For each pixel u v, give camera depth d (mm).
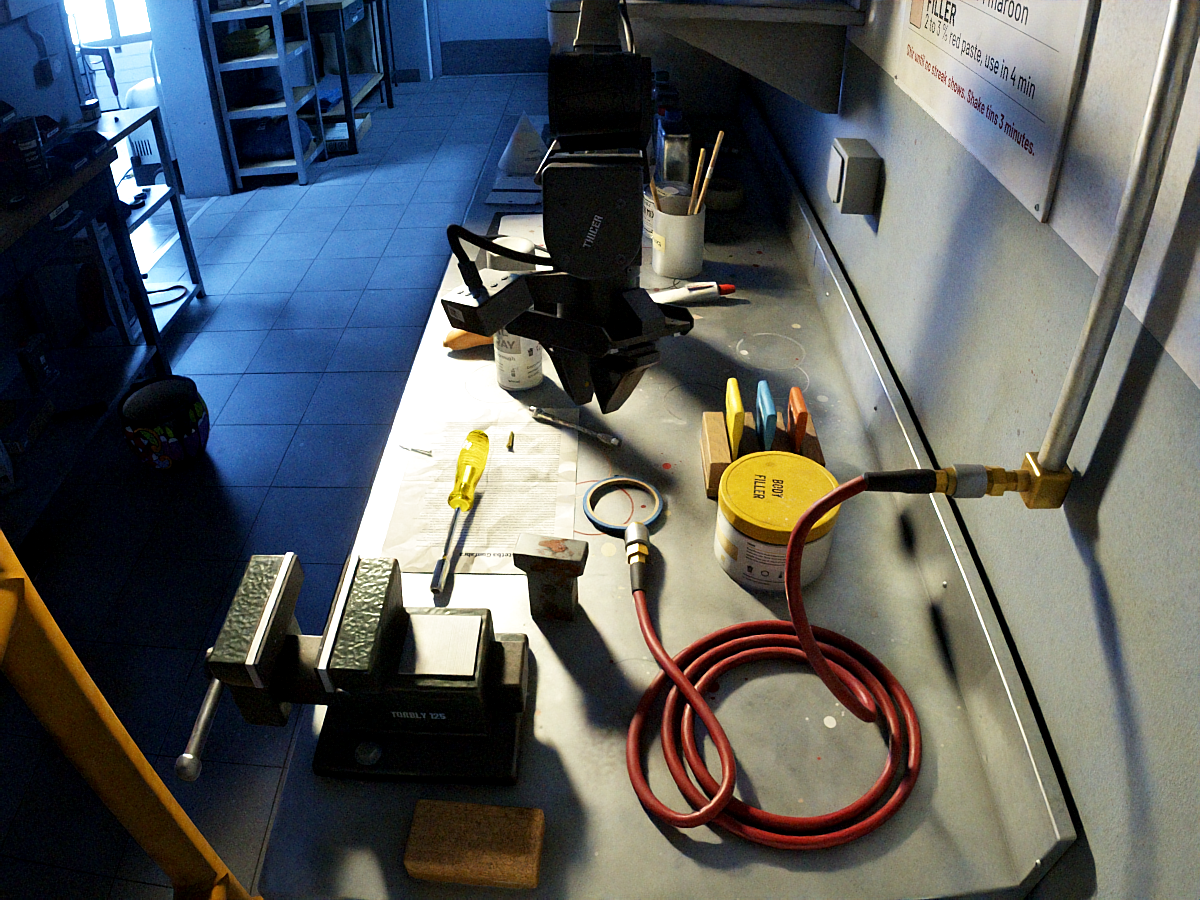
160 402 2508
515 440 1074
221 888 1101
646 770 709
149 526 2249
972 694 732
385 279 3395
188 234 3163
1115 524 556
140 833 966
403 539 935
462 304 530
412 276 3410
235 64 3884
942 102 840
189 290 3233
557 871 636
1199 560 455
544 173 502
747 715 752
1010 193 714
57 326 2739
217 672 636
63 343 2782
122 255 2441
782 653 794
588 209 509
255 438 2566
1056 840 554
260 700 687
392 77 5934
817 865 634
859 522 950
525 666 729
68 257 2550
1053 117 608
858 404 1126
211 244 3752
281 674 700
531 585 819
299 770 704
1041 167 636
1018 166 678
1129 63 504
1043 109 623
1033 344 684
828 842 639
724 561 885
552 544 804
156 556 2156
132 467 2457
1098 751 557
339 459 2481
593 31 624
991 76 715
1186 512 471
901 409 977
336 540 2211
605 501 984
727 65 2077
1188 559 467
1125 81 512
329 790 690
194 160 4120
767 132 1798
